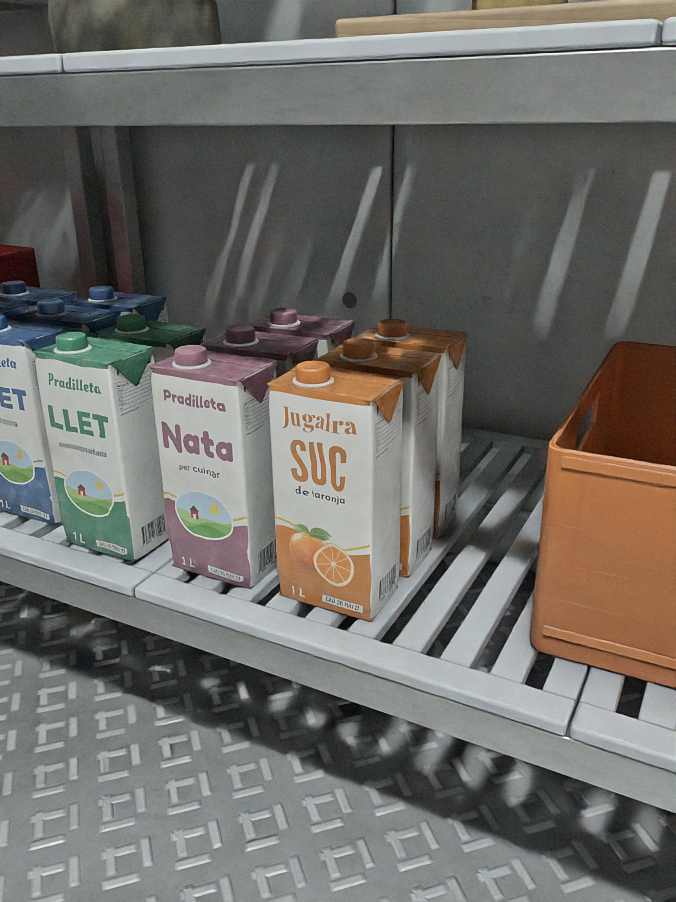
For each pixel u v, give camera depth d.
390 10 0.919
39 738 0.809
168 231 1.178
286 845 0.687
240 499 0.658
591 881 0.652
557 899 0.637
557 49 0.395
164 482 0.694
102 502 0.726
